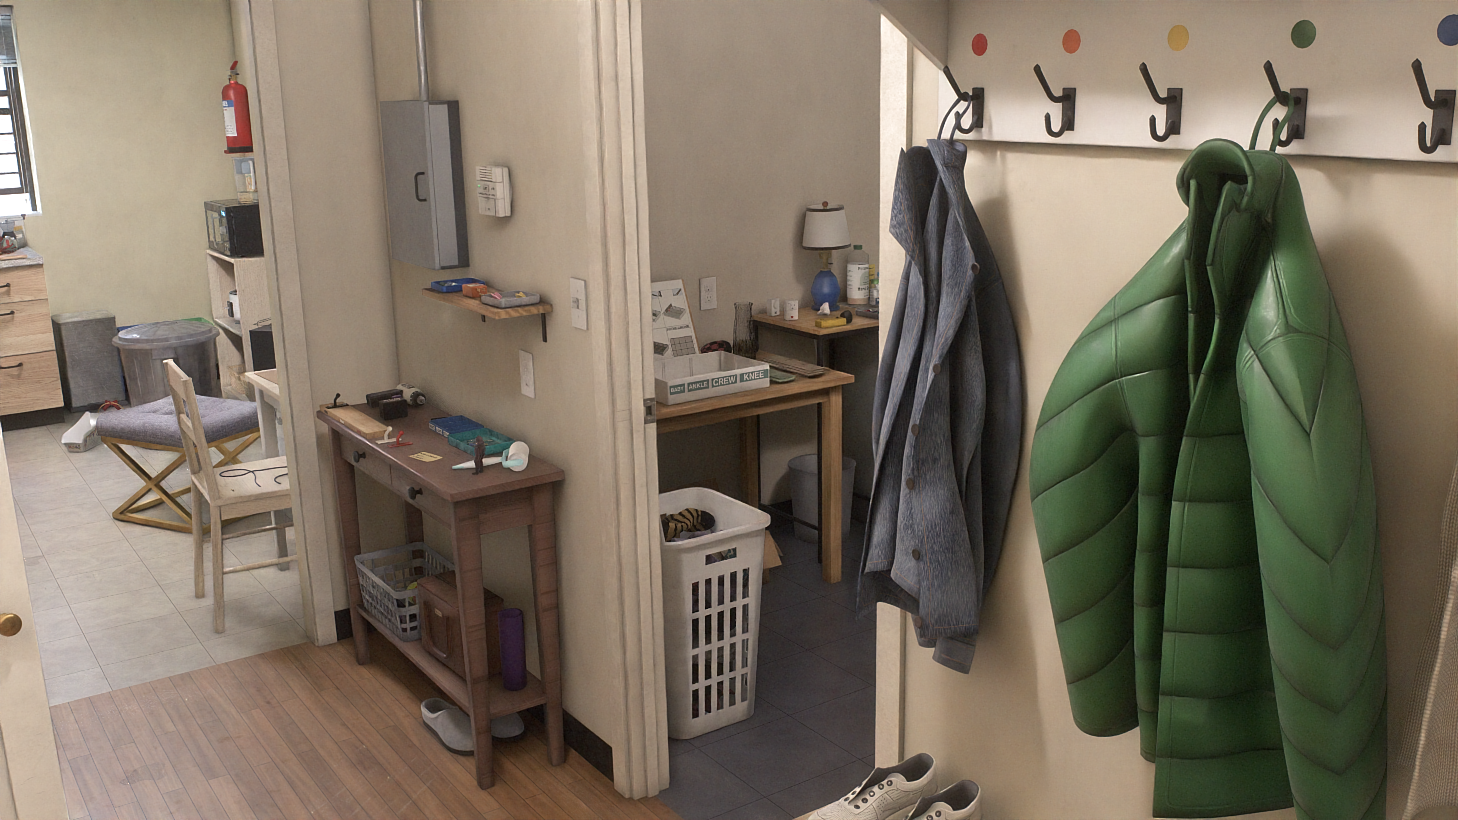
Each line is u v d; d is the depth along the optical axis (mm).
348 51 3838
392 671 3955
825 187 4955
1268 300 1390
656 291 4567
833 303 4903
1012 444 1940
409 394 3838
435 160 3415
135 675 3952
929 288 1894
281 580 4696
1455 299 1387
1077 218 1797
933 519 1910
